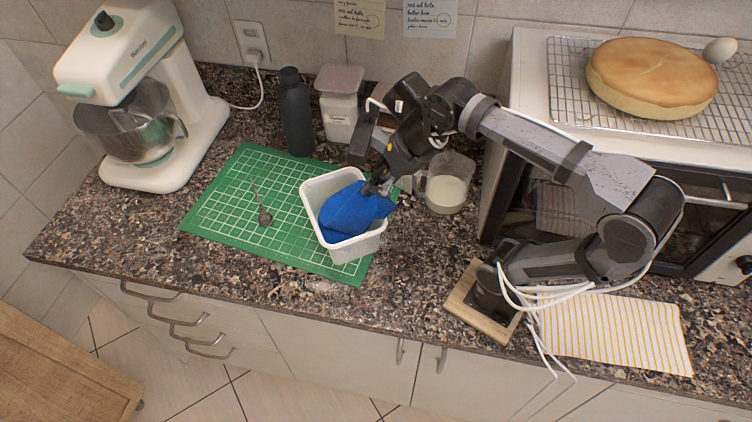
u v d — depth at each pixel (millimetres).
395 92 636
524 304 685
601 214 468
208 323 1178
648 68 700
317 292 866
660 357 767
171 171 1032
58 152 1552
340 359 1171
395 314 833
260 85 1183
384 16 972
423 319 825
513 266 666
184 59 1051
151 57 931
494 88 1059
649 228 437
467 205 990
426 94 620
